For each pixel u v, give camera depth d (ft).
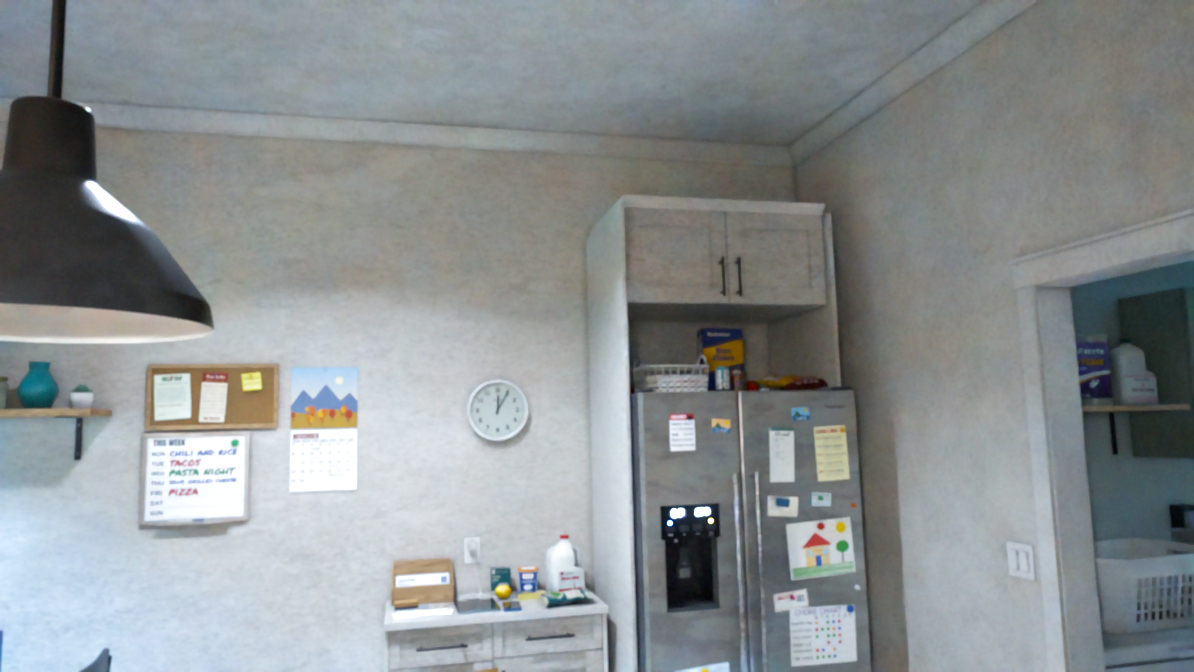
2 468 10.658
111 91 10.902
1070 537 8.360
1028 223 8.747
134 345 11.197
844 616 10.429
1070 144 8.199
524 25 9.404
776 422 10.514
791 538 10.379
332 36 9.549
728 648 10.019
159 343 11.275
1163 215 7.196
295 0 8.738
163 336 2.616
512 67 10.485
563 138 12.834
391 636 10.262
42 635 10.551
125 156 11.445
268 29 9.347
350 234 12.057
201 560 11.090
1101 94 7.836
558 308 12.681
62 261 1.935
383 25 9.322
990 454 9.305
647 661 9.903
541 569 12.161
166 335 2.612
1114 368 11.127
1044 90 8.532
